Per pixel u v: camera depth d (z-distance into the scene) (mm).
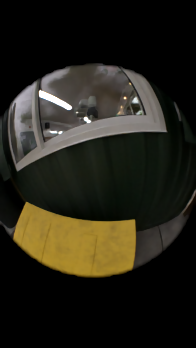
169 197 277
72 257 123
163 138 178
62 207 526
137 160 247
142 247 307
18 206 815
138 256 226
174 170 219
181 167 186
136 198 323
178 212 317
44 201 559
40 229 232
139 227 476
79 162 314
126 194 338
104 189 335
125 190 329
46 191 464
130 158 253
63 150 291
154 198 302
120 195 348
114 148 260
